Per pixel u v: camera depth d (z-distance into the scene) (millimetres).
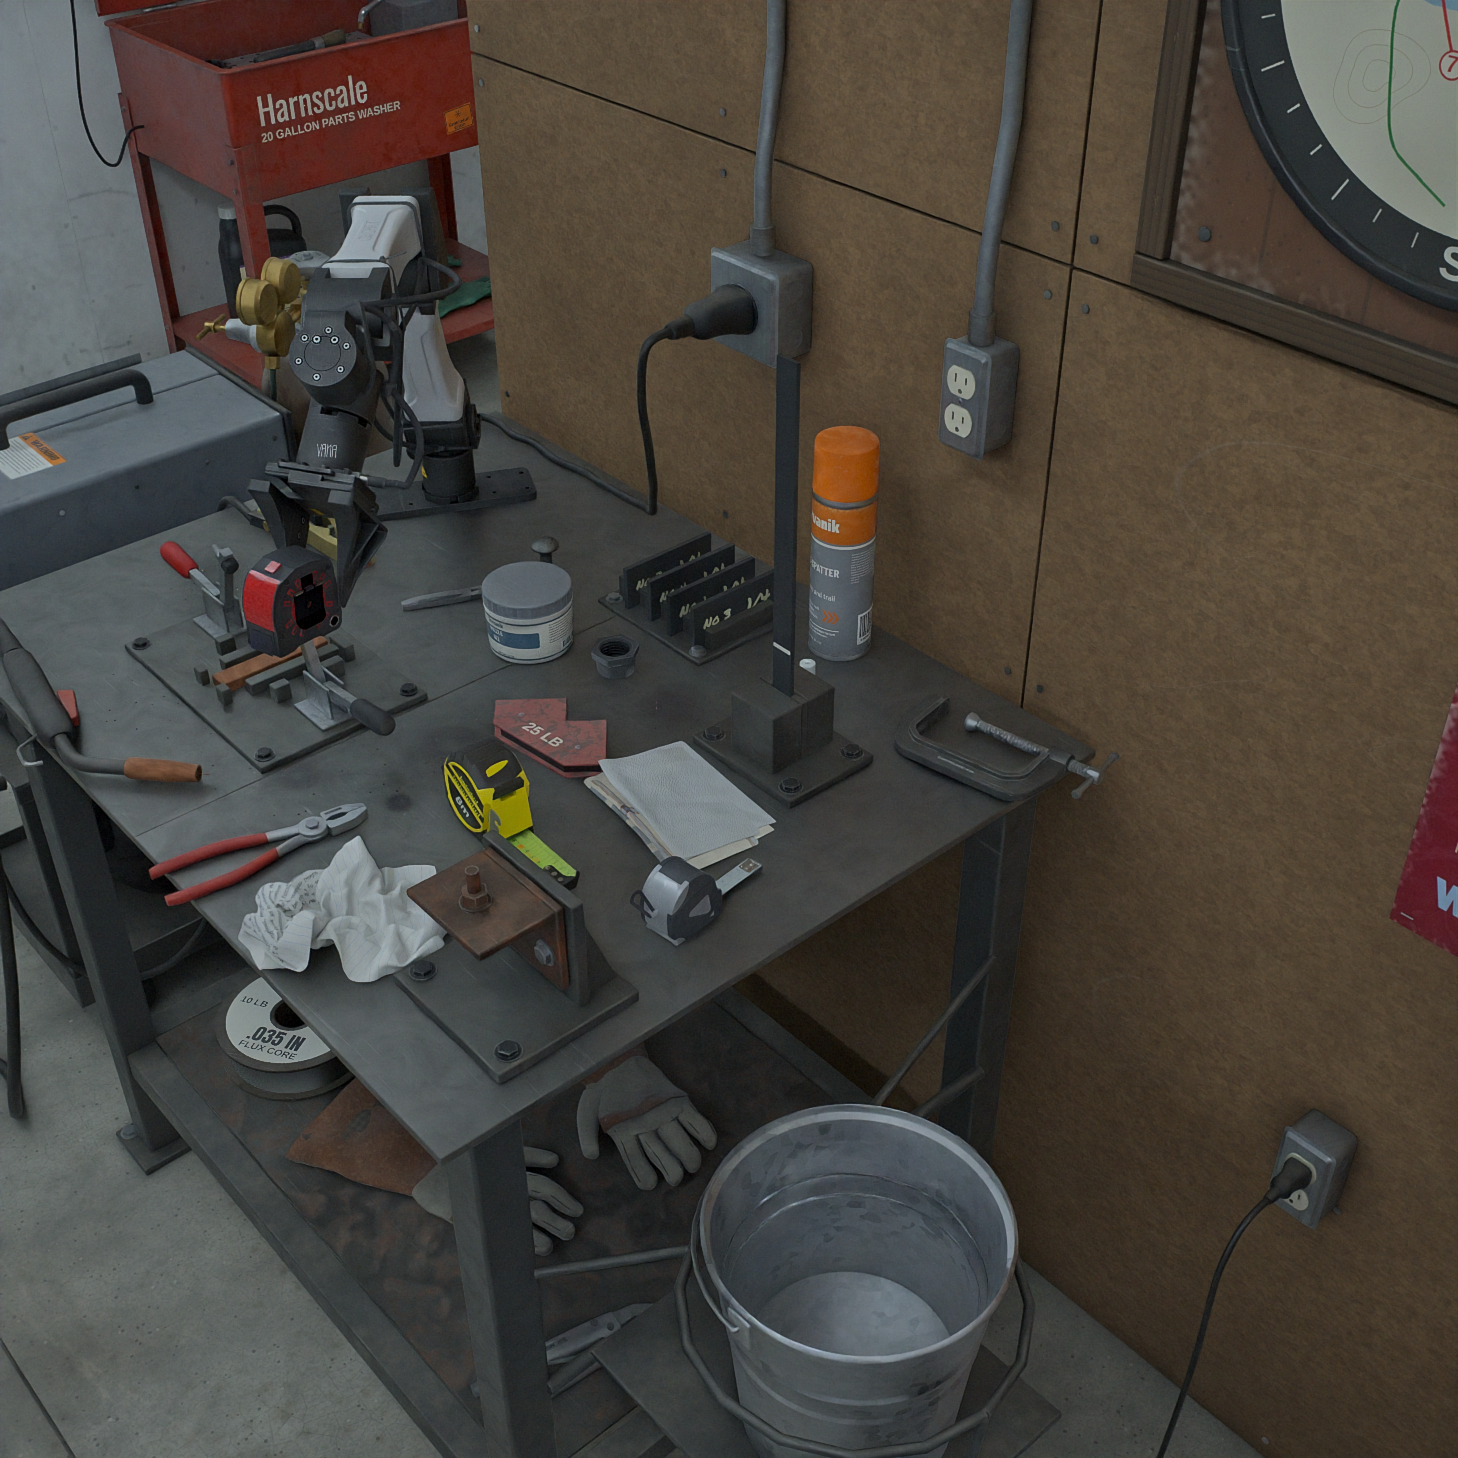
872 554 1779
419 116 3746
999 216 1554
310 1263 2011
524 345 2278
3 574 2155
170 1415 2077
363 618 1908
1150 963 1832
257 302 2252
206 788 1669
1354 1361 1835
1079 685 1748
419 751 1714
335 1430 2061
